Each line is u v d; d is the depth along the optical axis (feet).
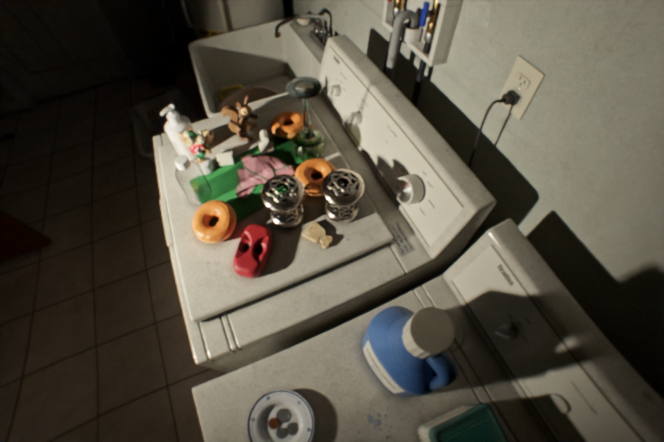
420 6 2.522
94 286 5.073
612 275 1.779
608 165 1.607
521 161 2.206
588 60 1.517
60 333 4.597
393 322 1.519
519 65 1.911
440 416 1.731
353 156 2.929
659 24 1.227
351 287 2.233
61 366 4.331
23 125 7.414
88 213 5.930
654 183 1.425
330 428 1.713
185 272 2.171
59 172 6.529
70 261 5.318
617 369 1.413
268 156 2.695
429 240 2.356
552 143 1.907
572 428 1.547
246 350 2.099
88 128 7.370
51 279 5.105
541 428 1.705
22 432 3.903
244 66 5.111
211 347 1.958
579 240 1.935
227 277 2.165
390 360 1.468
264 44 4.989
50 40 7.104
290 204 2.137
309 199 2.557
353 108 2.934
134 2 7.250
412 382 1.417
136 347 4.546
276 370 1.898
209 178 2.637
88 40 7.496
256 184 2.566
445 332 1.196
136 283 5.153
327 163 2.602
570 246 2.017
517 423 1.721
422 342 1.174
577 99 1.649
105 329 4.671
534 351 1.691
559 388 1.579
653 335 1.664
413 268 2.325
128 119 7.556
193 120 6.528
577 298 2.080
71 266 5.263
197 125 3.139
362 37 3.704
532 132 2.027
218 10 4.568
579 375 1.479
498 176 2.484
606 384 1.383
